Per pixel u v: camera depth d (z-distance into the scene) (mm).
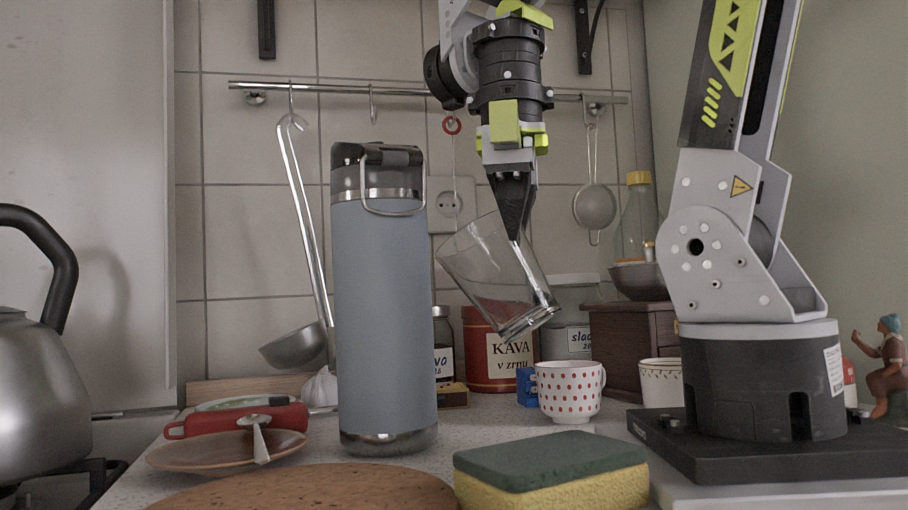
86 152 715
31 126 704
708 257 396
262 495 360
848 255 635
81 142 715
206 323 783
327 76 847
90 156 715
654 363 584
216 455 479
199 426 527
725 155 393
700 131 402
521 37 539
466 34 578
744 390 367
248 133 813
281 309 807
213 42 811
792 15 414
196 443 492
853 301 631
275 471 410
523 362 742
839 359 373
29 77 710
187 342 774
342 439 482
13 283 678
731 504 311
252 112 817
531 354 753
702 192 404
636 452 336
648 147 974
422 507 327
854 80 623
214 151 801
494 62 543
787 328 361
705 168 403
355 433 469
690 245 410
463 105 618
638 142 970
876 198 603
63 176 705
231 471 430
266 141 819
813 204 675
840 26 636
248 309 796
